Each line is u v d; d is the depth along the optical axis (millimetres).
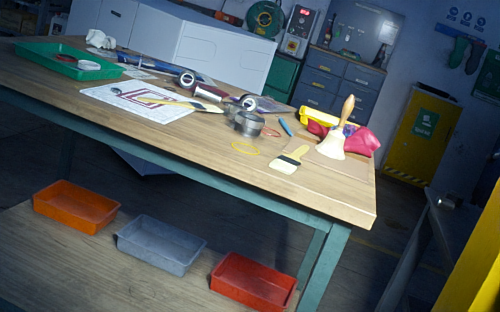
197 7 4835
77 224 1674
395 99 4612
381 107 4663
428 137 4313
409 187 4504
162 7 2944
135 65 1516
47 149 2804
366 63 4399
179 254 1751
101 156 2969
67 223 1682
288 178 957
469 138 4523
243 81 2973
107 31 3064
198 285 1613
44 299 1295
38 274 1386
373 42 4505
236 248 2431
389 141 4710
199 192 2936
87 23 3273
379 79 4149
